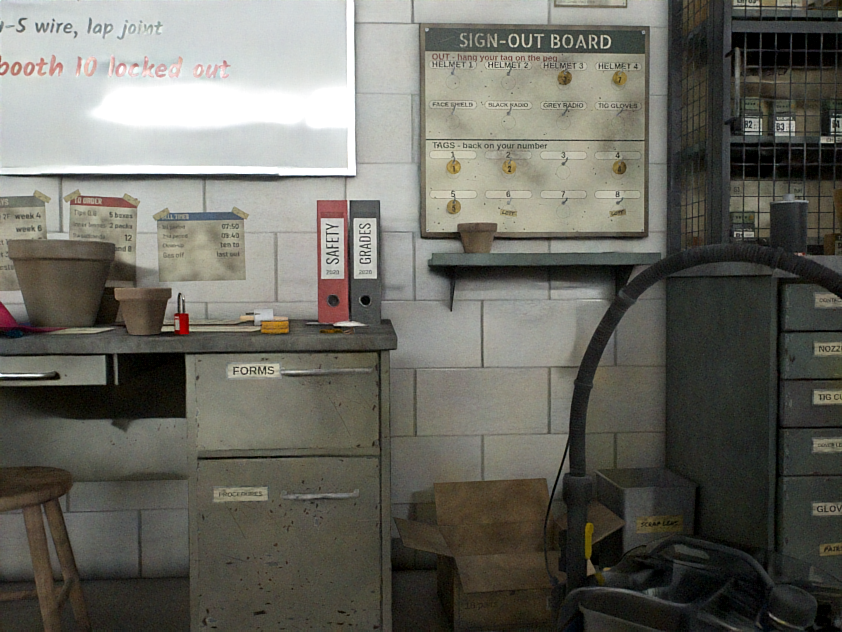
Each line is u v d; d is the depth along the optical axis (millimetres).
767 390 1759
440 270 2336
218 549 1627
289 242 2305
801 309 1726
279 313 2311
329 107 2285
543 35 2297
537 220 2316
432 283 2336
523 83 2298
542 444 2376
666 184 2368
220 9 2255
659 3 2346
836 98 2032
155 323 1658
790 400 1732
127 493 2304
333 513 1639
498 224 2310
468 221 2304
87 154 2248
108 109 2247
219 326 1920
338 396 1630
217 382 1613
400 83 2308
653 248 2373
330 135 2288
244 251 2295
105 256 1964
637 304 2376
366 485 1641
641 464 2396
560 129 2310
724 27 1967
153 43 2247
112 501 2302
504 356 2357
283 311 2311
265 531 1631
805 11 2072
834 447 1741
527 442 2373
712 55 2030
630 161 2327
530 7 2323
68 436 2248
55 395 2241
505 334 2355
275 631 1640
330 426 1631
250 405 1619
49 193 2257
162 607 2107
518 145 2304
